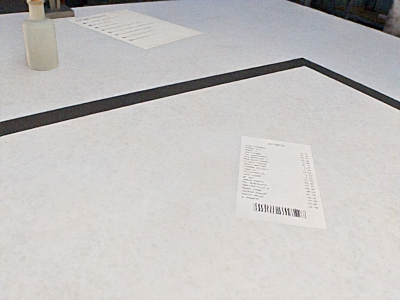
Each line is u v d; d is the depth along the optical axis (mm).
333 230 288
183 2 890
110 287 226
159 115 412
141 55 562
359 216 304
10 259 235
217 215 289
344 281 247
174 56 572
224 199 306
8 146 336
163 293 227
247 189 319
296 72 567
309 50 668
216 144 374
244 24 772
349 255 267
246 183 325
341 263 260
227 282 238
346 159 375
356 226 294
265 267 251
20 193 287
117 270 237
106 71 499
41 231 257
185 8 840
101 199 291
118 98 436
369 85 554
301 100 483
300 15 900
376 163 374
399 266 263
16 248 242
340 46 712
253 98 473
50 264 235
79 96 432
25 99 414
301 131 414
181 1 897
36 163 320
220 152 363
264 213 296
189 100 450
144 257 248
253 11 882
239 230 278
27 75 467
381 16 3506
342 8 3720
